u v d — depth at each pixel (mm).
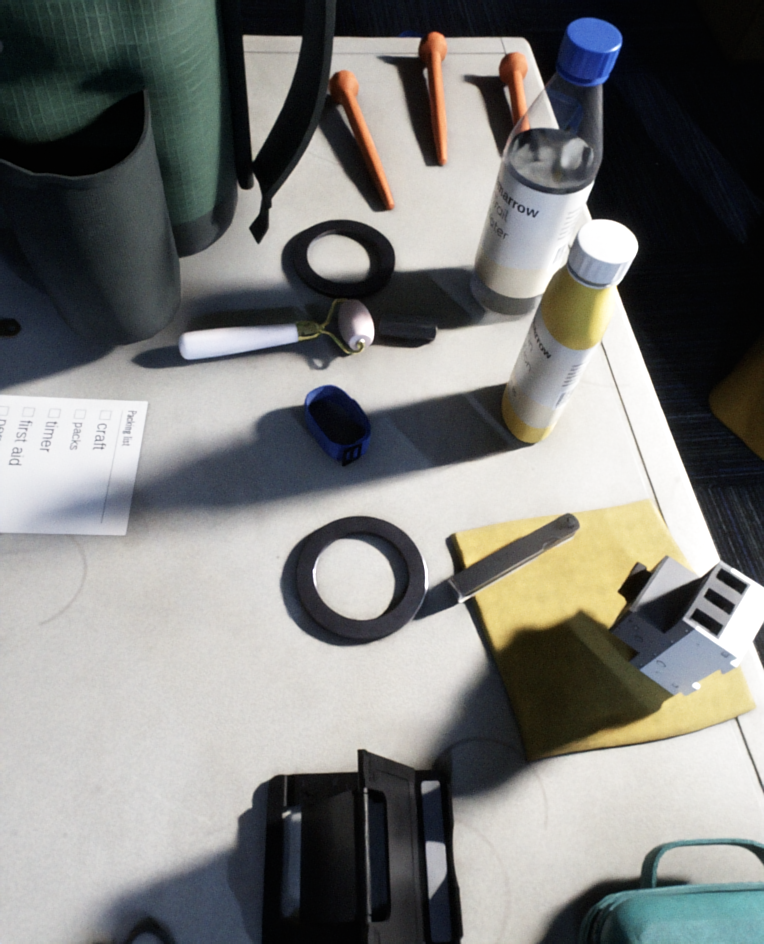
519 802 439
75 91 445
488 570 488
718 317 1654
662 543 527
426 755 447
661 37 2152
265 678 461
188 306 599
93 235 439
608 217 1783
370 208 671
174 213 539
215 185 547
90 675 453
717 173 1889
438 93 732
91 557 490
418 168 702
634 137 1933
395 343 598
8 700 443
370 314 611
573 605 500
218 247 632
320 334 580
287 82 745
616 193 1826
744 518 1409
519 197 523
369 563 504
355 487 531
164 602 479
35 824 414
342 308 583
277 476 530
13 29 419
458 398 577
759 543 1386
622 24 2169
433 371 588
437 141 709
